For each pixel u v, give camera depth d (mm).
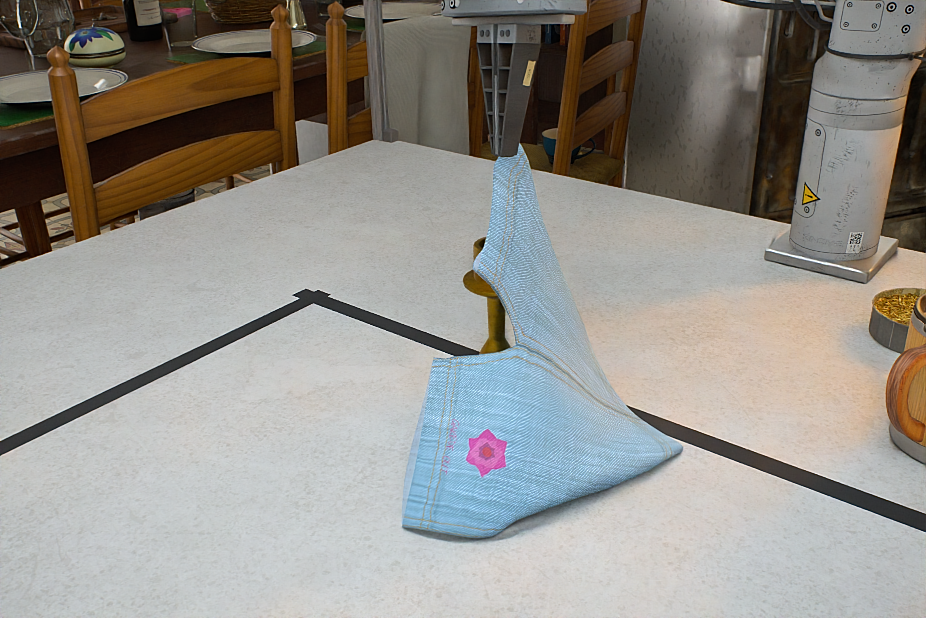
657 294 937
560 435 626
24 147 1363
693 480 662
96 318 916
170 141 1631
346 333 876
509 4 586
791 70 2020
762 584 568
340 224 1133
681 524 620
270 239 1094
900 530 610
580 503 642
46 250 2301
